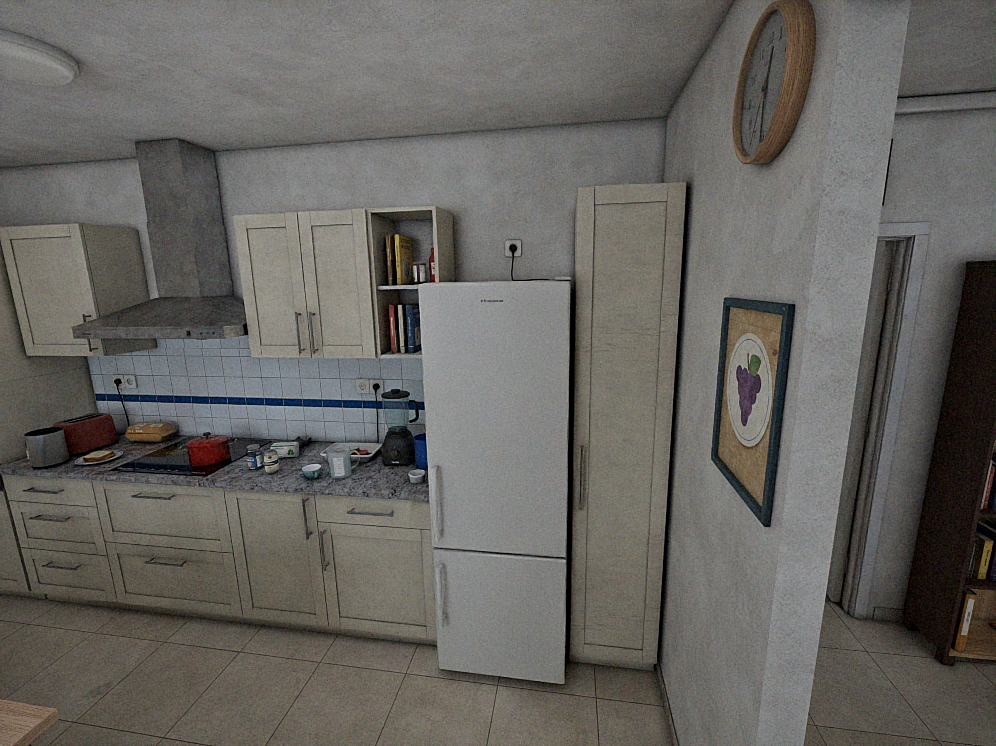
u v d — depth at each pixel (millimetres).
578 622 2084
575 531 1996
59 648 2346
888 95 753
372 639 2370
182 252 2396
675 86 1782
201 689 2092
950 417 2115
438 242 2117
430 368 1833
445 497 1940
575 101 1914
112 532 2439
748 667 1084
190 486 2291
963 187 1992
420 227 2400
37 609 2637
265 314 2301
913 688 2025
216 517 2312
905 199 2037
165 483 2265
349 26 1325
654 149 2161
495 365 1787
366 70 1600
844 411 863
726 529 1249
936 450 2193
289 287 2250
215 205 2527
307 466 2274
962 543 2040
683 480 1721
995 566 2055
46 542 2534
